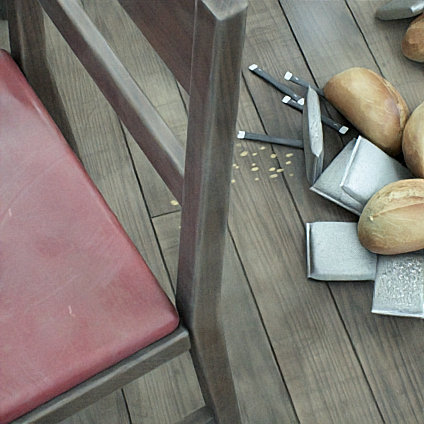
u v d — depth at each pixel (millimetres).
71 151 1215
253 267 1637
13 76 1274
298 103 1790
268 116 1788
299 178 1718
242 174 1729
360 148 1652
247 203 1699
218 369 1203
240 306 1603
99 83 1118
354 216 1675
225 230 1022
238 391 1532
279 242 1658
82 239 1148
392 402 1510
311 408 1512
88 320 1096
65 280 1123
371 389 1522
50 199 1178
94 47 1102
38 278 1126
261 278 1626
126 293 1110
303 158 1738
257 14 1909
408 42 1798
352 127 1766
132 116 1069
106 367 1089
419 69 1822
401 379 1527
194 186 974
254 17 1906
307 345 1563
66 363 1072
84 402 1099
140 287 1113
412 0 1808
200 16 844
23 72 1318
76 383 1080
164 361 1126
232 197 1707
